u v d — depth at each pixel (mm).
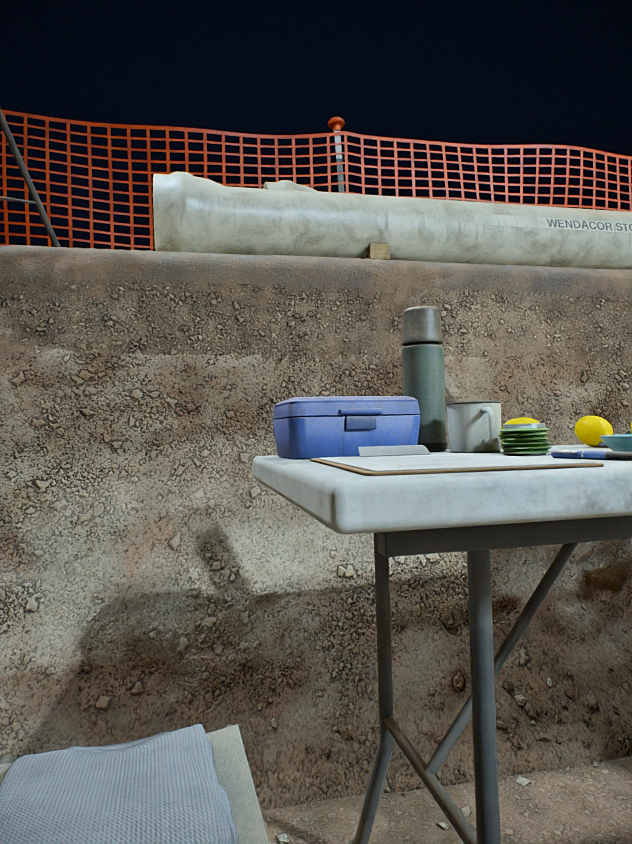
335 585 1471
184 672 1302
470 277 1819
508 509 471
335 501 444
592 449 905
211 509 1527
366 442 854
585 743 1310
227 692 1301
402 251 2139
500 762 1263
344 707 1307
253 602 1415
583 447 1004
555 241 2241
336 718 1292
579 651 1476
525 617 800
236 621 1383
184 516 1499
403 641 1423
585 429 971
